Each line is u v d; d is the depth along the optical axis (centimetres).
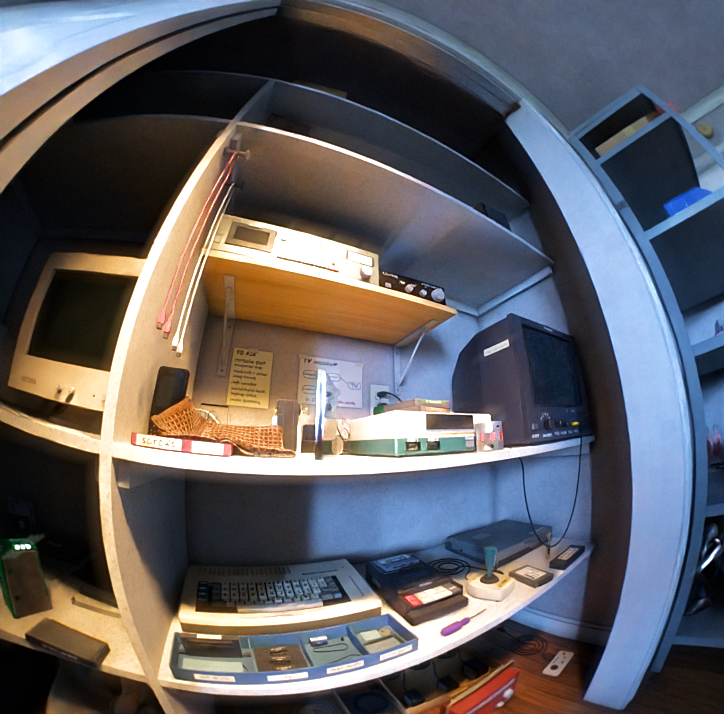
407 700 36.5
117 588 15.2
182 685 12.0
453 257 91.5
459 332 119.1
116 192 47.4
